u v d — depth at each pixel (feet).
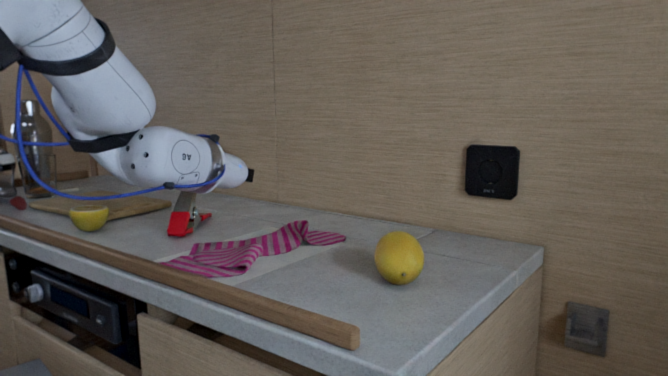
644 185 2.255
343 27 3.064
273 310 1.672
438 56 2.730
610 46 2.247
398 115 2.935
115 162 2.091
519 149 2.553
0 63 1.522
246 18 3.531
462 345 1.756
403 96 2.895
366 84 3.031
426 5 2.725
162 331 2.138
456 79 2.691
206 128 3.980
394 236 2.020
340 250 2.492
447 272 2.174
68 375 2.785
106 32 1.752
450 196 2.820
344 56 3.093
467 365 1.819
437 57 2.735
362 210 3.200
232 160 2.300
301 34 3.264
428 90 2.797
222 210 3.394
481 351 1.928
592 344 2.393
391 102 2.948
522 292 2.305
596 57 2.285
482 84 2.612
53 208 3.301
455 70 2.686
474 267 2.235
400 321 1.703
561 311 2.560
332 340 1.534
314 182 3.402
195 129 4.063
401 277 1.940
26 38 1.611
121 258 2.207
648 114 2.203
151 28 4.188
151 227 2.958
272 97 3.505
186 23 3.918
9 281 3.076
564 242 2.496
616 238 2.356
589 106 2.333
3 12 1.515
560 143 2.433
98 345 2.517
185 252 2.474
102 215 2.828
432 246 2.550
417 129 2.876
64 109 1.867
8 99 6.644
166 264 2.235
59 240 2.536
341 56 3.106
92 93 1.754
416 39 2.791
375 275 2.141
